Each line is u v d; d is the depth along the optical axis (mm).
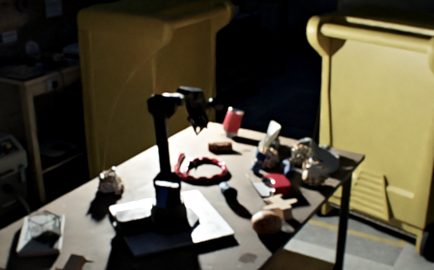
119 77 3553
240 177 2423
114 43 3488
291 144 2756
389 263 3197
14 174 3520
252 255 1868
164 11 3444
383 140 3203
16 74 3717
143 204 2175
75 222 2083
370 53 3108
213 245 1930
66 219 2104
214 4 3881
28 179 3929
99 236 1990
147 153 2680
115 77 3570
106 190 2296
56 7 4402
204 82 4022
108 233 2009
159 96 1922
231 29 6509
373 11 3317
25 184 3619
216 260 1845
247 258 1852
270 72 6864
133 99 3575
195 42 3818
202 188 2333
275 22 7752
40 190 3905
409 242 3396
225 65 6039
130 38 3412
